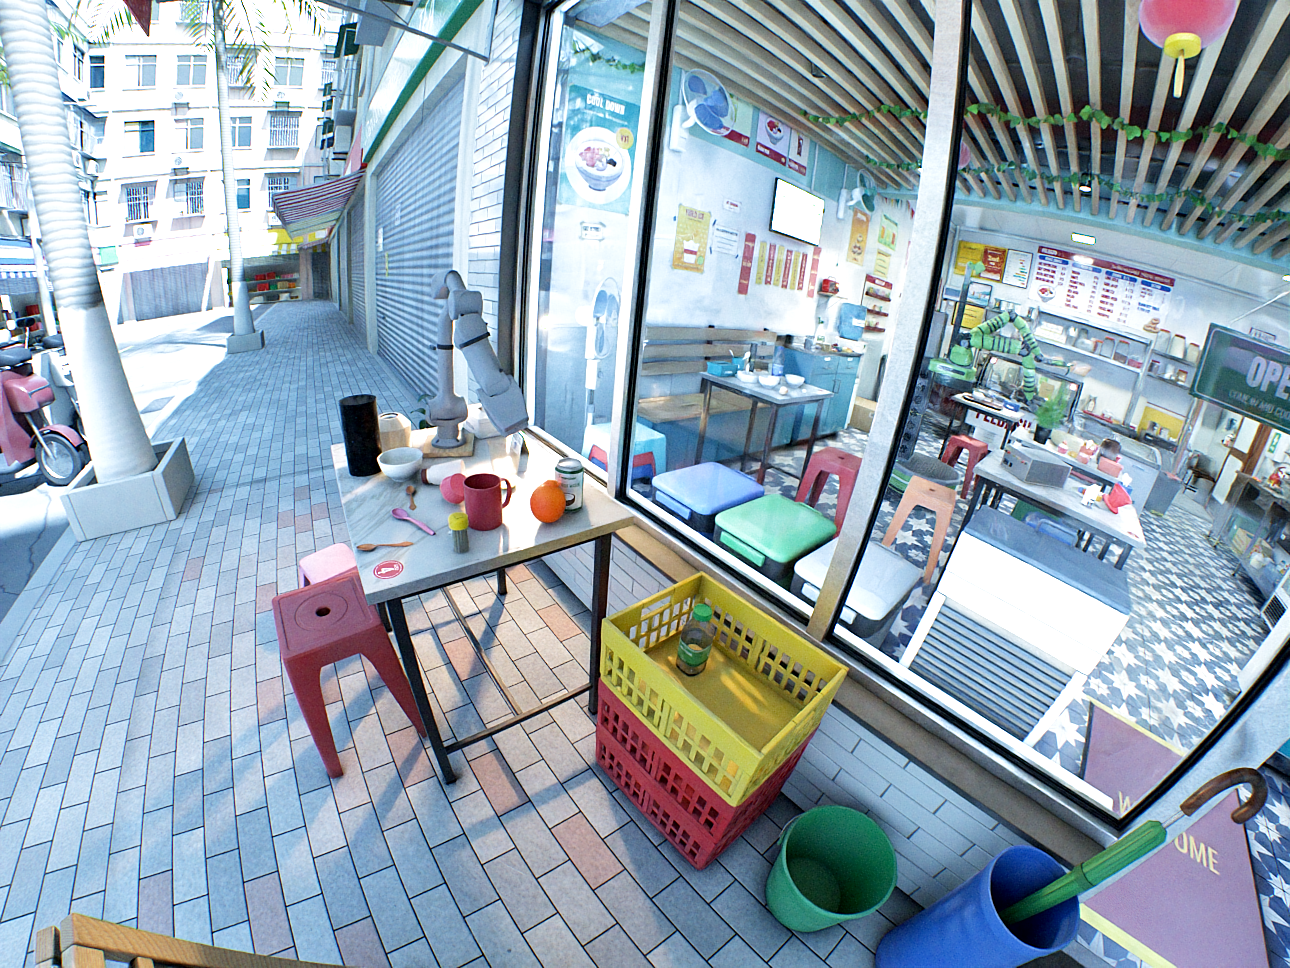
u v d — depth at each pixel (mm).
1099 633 669
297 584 1659
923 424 5499
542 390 2371
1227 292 3004
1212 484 4082
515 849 926
